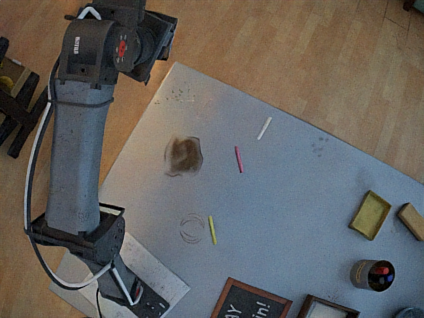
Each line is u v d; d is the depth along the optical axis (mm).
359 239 815
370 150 1808
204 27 2024
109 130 1852
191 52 1976
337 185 854
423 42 2012
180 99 921
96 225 409
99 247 392
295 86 1913
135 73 541
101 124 383
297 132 893
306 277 793
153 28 520
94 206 399
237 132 895
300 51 1975
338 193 849
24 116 1722
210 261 808
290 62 1954
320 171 865
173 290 774
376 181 855
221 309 770
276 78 1926
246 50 1977
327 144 884
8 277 1621
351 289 780
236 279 795
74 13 2080
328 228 825
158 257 811
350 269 795
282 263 804
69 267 802
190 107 915
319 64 1951
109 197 852
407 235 813
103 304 763
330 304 727
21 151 1825
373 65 1953
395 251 803
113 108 1887
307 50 1977
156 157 879
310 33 2011
